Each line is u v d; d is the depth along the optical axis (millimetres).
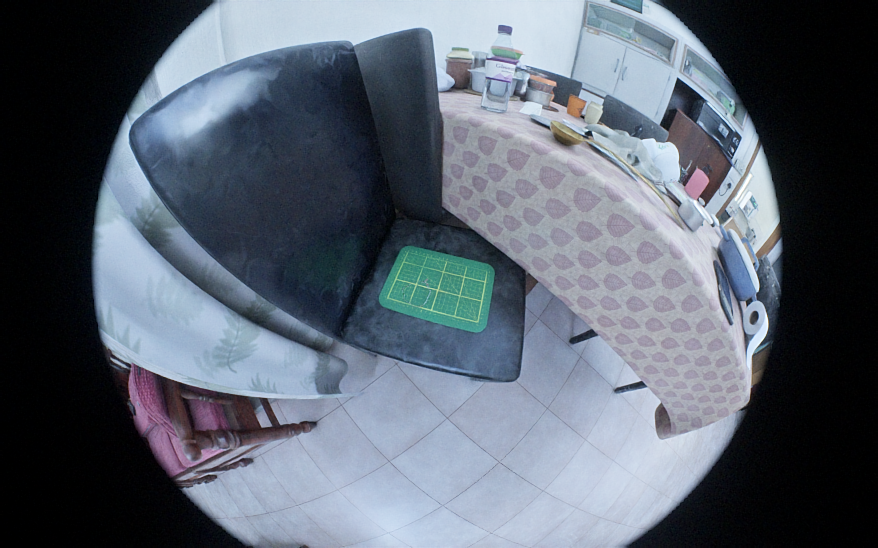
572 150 266
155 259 72
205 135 74
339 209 317
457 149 388
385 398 652
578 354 741
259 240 175
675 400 168
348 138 290
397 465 488
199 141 71
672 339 183
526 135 277
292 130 180
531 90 487
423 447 542
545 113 446
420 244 511
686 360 151
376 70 280
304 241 251
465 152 378
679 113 484
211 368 156
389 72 269
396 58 232
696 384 116
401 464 492
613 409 550
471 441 557
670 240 156
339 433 543
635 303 244
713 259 145
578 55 947
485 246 513
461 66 506
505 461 494
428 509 362
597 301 319
